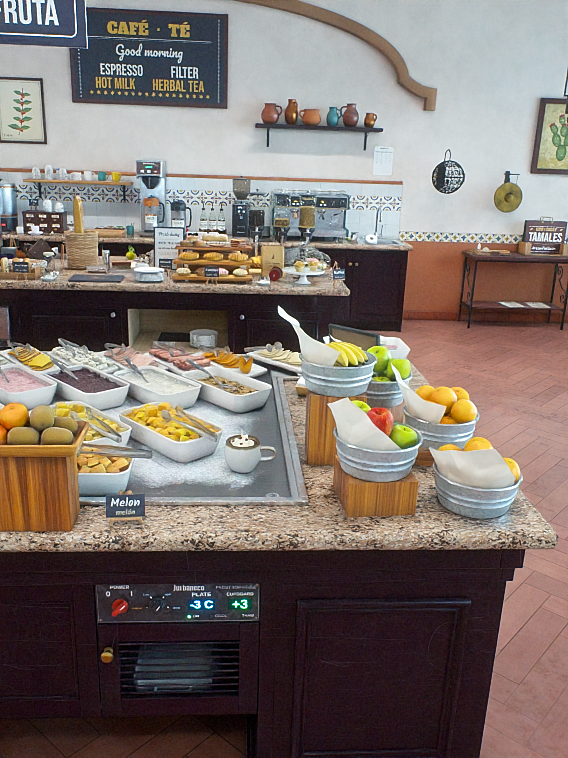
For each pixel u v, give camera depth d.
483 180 7.650
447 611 1.764
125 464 1.760
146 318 5.234
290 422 2.222
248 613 1.742
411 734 1.893
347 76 7.229
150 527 1.595
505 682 2.460
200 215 7.555
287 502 1.715
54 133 7.213
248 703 1.826
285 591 1.724
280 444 2.113
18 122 7.155
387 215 7.687
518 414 5.119
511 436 4.698
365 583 1.733
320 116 7.333
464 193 7.680
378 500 1.667
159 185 7.236
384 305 7.338
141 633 1.737
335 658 1.797
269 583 1.714
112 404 2.345
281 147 7.403
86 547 1.561
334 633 1.773
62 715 1.799
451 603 1.749
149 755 2.110
